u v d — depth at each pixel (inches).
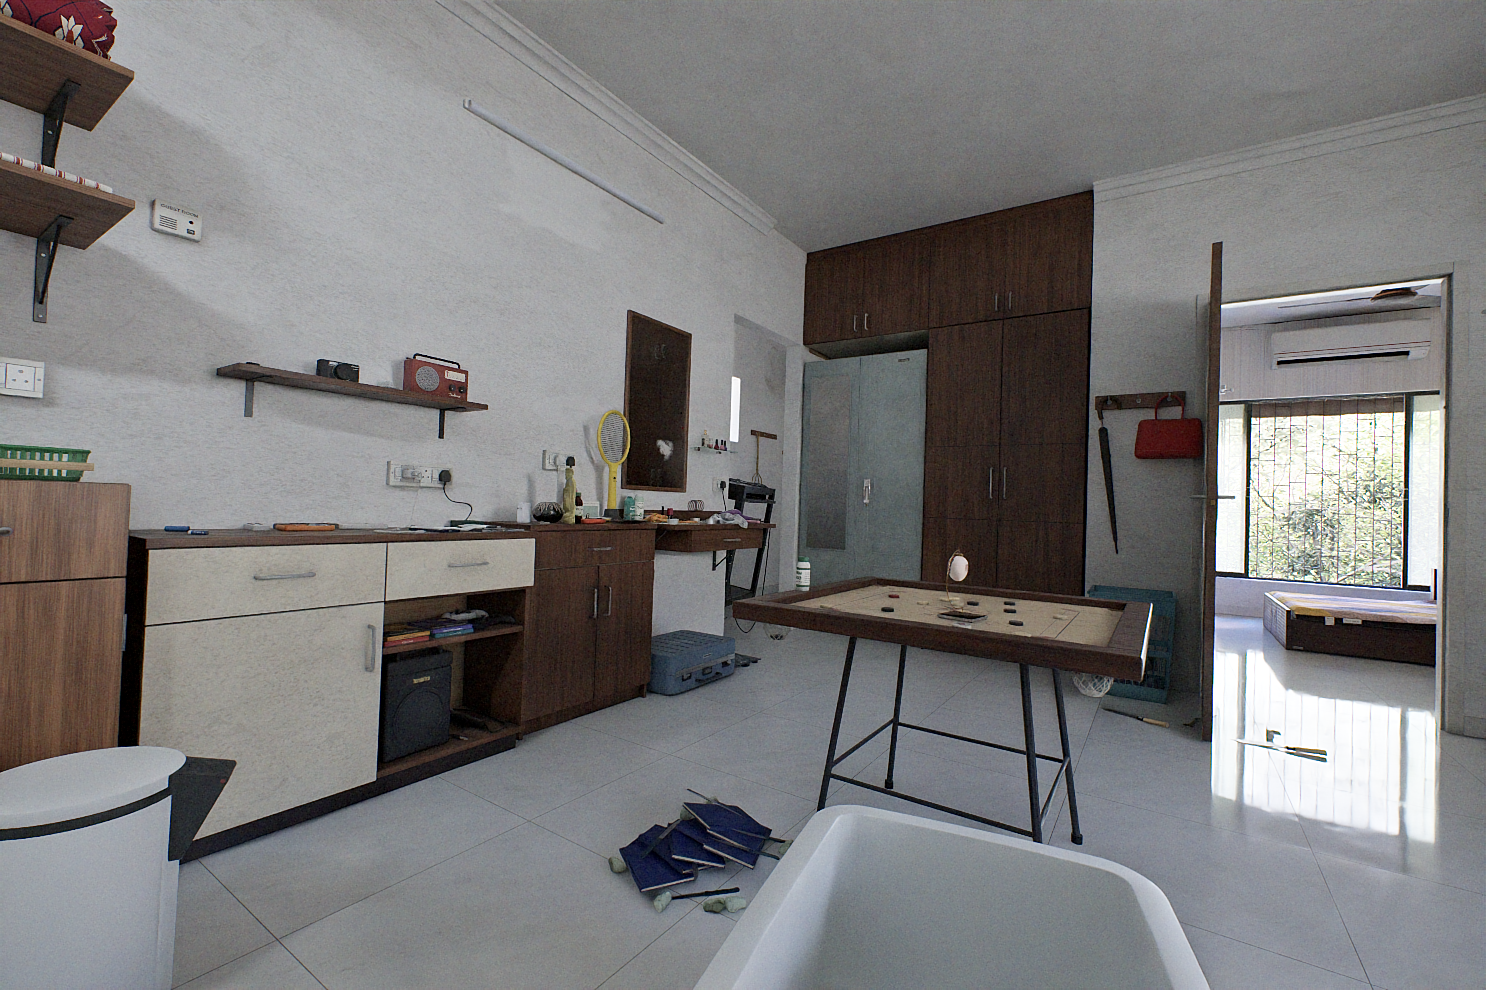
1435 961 51.51
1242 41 98.08
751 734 97.44
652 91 114.81
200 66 69.40
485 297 98.75
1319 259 121.34
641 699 112.88
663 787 78.26
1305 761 94.10
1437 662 113.94
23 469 56.98
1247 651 173.17
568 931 51.57
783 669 137.10
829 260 179.71
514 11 97.04
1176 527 132.59
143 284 65.88
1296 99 111.04
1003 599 75.50
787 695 118.26
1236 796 81.27
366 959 47.71
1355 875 63.81
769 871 61.01
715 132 126.79
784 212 160.20
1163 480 134.15
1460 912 58.23
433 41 91.11
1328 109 113.42
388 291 86.51
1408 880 63.23
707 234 145.56
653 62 107.24
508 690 89.68
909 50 102.41
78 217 54.62
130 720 55.95
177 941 48.92
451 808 71.19
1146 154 129.33
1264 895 59.85
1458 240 111.08
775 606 59.08
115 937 37.64
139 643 55.23
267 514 75.33
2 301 57.96
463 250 95.55
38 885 35.27
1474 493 108.97
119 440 64.59
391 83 86.34
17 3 49.30
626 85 113.40
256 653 61.52
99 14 52.82
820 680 129.34
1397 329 209.48
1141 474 136.40
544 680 94.28
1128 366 138.44
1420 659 162.60
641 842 63.86
